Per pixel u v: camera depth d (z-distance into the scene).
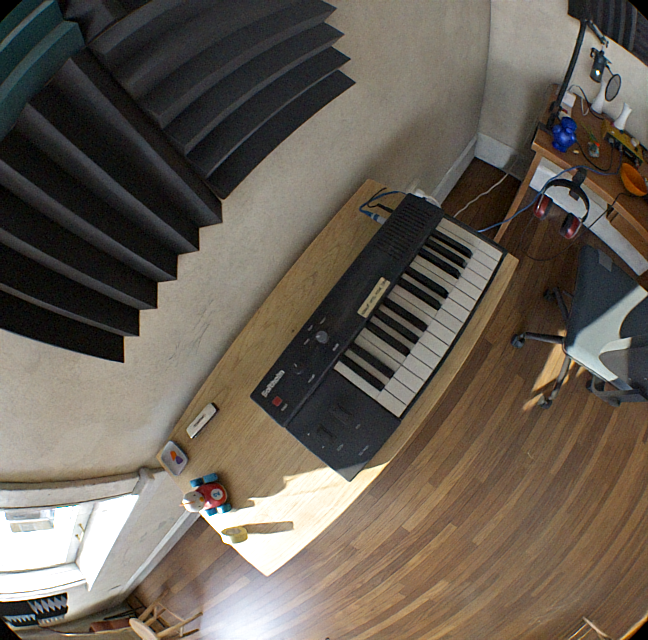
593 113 0.478
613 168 0.421
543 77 0.593
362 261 0.482
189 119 0.229
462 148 1.149
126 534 0.616
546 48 0.438
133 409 0.450
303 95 0.329
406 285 0.452
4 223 0.110
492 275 0.442
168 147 0.237
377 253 0.479
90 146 0.156
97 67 0.106
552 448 0.879
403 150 0.708
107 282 0.252
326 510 0.440
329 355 0.451
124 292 0.279
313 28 0.240
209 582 1.036
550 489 0.818
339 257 0.571
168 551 1.139
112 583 0.739
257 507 0.468
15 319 0.162
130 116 0.168
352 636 0.778
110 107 0.141
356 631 0.790
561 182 0.504
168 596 1.028
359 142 0.537
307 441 0.428
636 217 0.373
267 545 0.439
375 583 0.891
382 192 0.592
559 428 0.894
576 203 1.030
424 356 0.423
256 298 0.601
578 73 0.422
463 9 0.377
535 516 0.798
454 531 0.896
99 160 0.170
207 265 0.432
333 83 0.337
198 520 1.171
